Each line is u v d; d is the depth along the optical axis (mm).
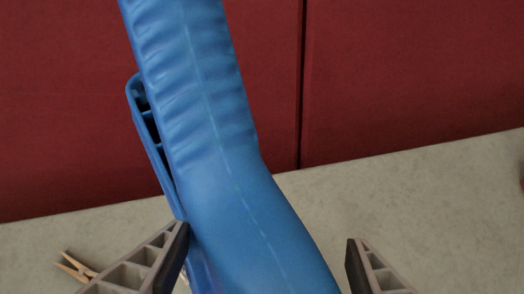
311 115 563
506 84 579
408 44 495
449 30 488
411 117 601
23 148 522
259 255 105
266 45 463
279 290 101
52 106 479
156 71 116
